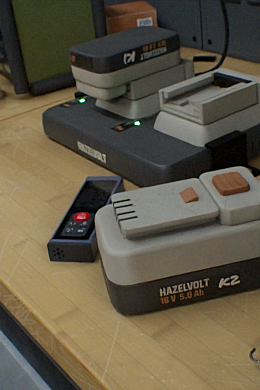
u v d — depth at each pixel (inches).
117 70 25.11
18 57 33.21
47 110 28.60
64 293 18.15
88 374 15.42
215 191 16.97
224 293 17.04
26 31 33.16
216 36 37.40
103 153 24.69
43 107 33.07
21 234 21.47
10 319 22.34
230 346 15.38
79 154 26.98
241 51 36.11
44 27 33.57
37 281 18.85
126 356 15.50
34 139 29.16
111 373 15.04
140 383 14.64
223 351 15.25
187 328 16.16
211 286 16.79
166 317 16.65
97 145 24.95
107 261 16.20
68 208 21.30
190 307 16.90
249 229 16.24
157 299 16.62
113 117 26.78
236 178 17.04
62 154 27.20
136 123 25.78
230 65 35.74
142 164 22.60
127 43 25.77
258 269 16.84
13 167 26.59
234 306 16.72
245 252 16.50
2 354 23.46
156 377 14.75
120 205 17.07
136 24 38.27
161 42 25.98
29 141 29.01
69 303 17.70
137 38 26.31
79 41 34.88
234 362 14.88
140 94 26.39
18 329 21.91
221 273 16.65
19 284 18.83
